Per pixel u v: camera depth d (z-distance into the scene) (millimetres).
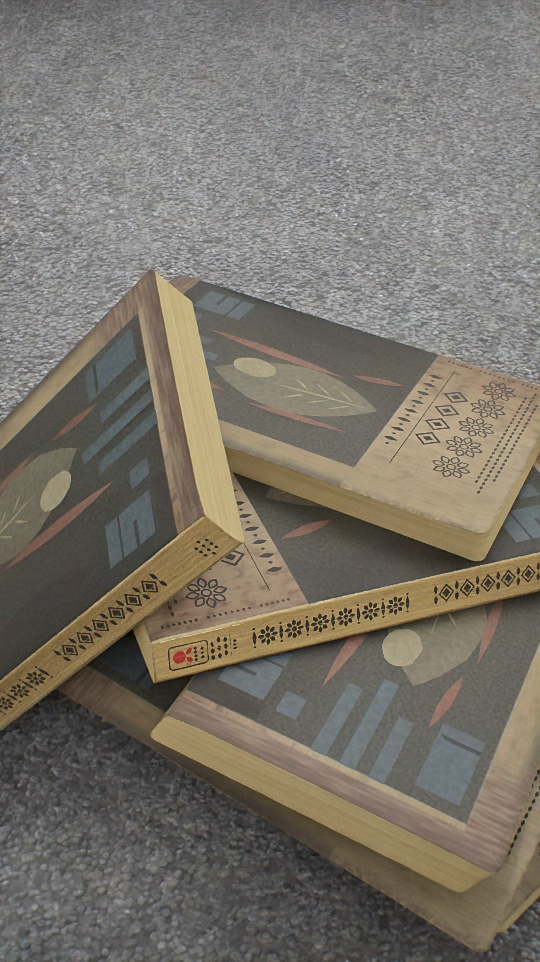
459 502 369
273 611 345
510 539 382
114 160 674
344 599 353
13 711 366
